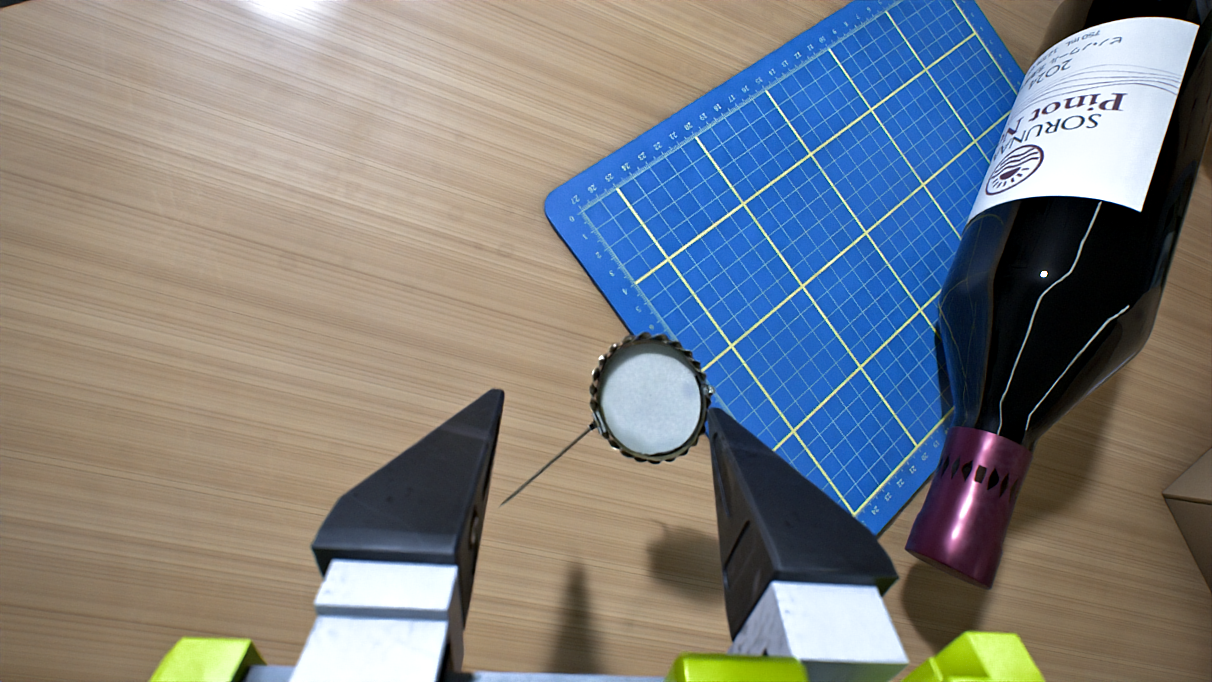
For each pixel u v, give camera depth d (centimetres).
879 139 27.6
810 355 24.8
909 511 25.4
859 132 27.3
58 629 16.7
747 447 13.9
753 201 25.1
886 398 25.5
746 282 24.4
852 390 25.1
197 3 20.3
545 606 20.6
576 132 23.6
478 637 19.8
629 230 23.3
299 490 18.9
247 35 20.6
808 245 25.6
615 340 22.8
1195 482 29.4
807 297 25.2
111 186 18.7
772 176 25.6
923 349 26.5
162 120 19.4
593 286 22.8
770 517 11.3
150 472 17.9
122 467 17.7
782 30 27.4
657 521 22.2
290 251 19.9
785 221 25.4
